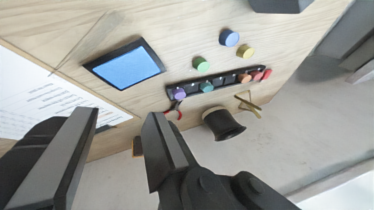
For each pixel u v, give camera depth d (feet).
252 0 0.497
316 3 0.635
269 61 0.912
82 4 0.382
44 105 0.613
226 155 1.266
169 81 0.763
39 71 0.483
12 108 0.574
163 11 0.461
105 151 1.303
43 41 0.424
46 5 0.361
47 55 0.460
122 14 0.431
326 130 1.292
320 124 1.352
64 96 0.607
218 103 1.208
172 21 0.497
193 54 0.656
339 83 1.765
